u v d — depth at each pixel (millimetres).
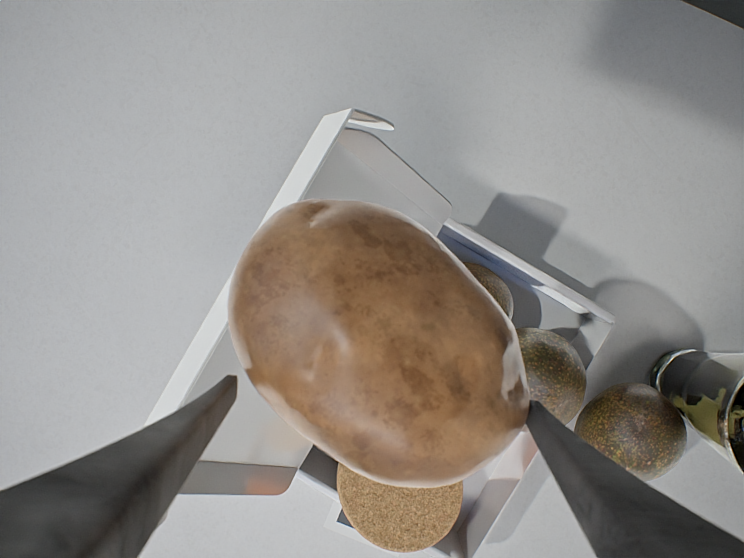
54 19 514
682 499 518
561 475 157
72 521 102
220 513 522
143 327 519
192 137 515
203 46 513
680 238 513
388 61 512
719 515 518
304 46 512
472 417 171
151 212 517
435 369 170
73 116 516
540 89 511
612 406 448
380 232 184
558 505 519
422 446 169
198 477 369
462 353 174
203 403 167
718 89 510
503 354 178
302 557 522
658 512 124
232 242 517
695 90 510
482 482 517
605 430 445
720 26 509
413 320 173
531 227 514
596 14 510
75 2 513
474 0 510
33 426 522
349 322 170
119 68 514
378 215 191
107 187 517
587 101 511
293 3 512
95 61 514
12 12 514
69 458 522
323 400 171
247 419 392
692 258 513
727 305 514
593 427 455
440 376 170
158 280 518
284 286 177
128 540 112
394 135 513
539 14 510
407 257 181
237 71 513
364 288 173
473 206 514
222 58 513
